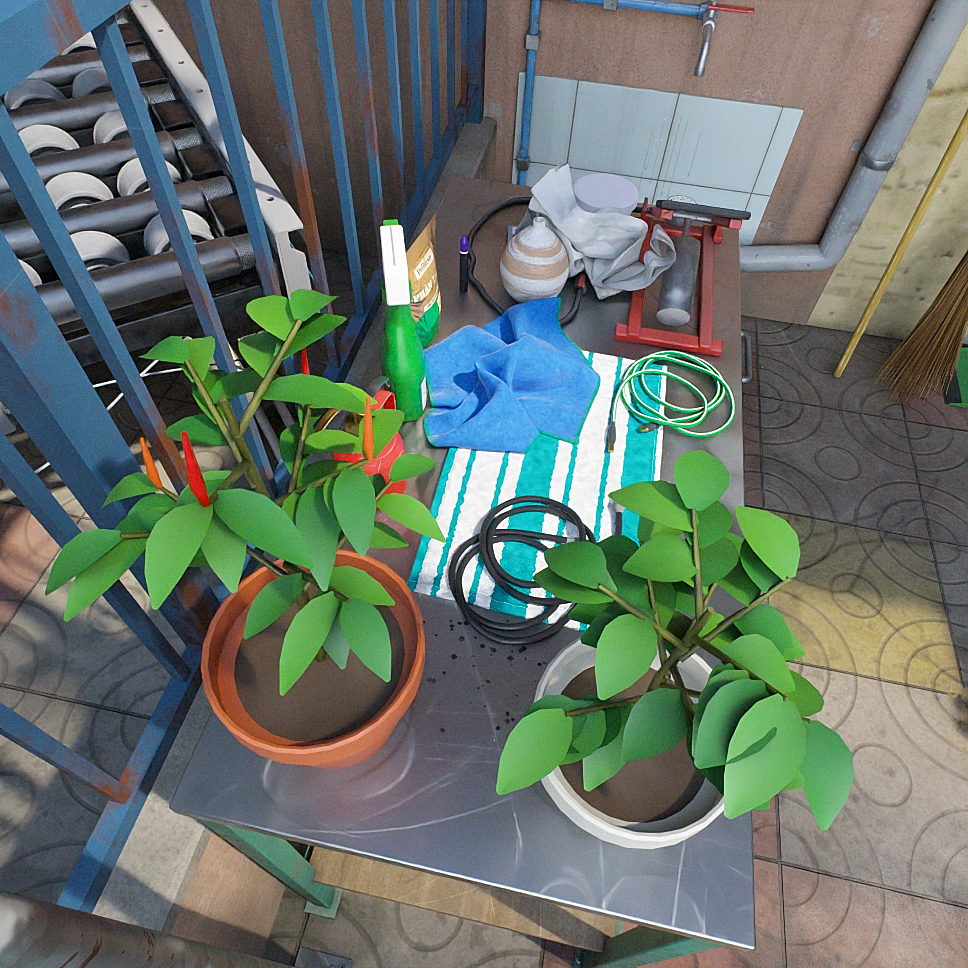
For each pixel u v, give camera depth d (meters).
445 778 0.622
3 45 0.422
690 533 0.394
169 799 0.824
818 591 1.602
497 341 0.936
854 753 1.384
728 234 1.151
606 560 0.422
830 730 0.391
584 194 1.070
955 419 1.950
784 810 1.315
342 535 0.483
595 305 1.028
